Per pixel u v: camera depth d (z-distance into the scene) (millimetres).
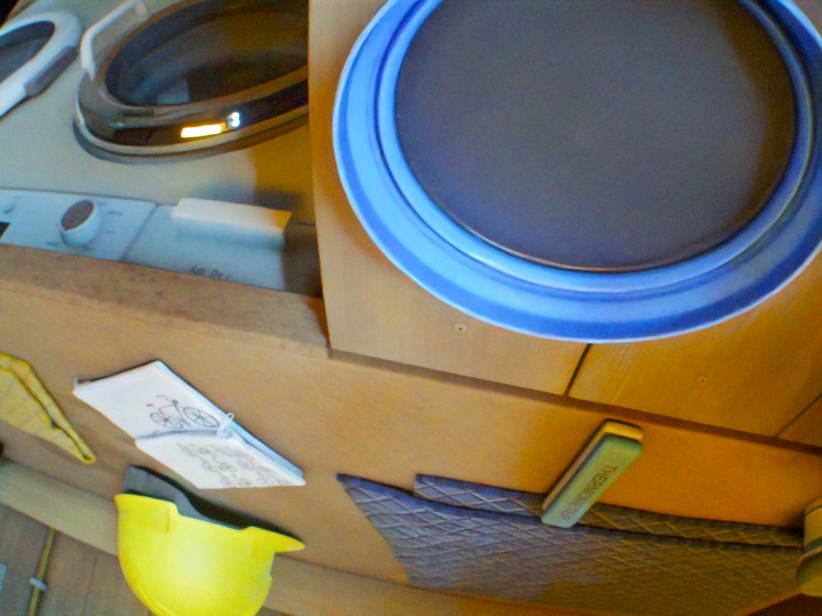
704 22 162
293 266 458
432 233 246
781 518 520
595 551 594
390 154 210
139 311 326
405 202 233
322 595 850
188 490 645
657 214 236
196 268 433
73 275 322
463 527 558
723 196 225
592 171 219
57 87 550
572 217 241
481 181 229
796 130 192
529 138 208
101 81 483
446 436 430
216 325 337
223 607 609
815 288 268
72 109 506
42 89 543
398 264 230
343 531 677
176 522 578
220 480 533
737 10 157
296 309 357
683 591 722
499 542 596
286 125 567
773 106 186
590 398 369
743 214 232
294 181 513
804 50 155
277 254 460
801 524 531
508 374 354
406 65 185
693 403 364
